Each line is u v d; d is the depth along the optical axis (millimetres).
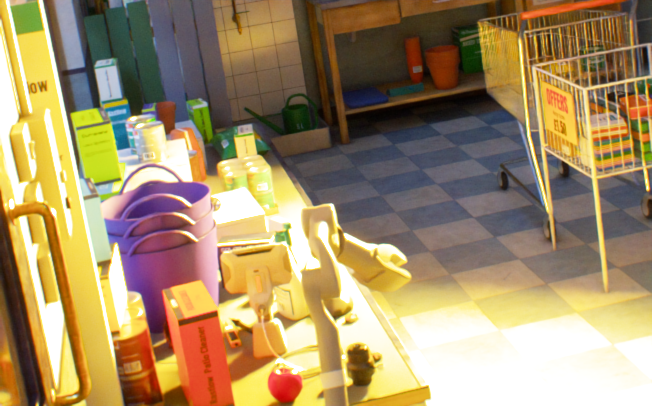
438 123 7056
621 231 4848
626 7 7783
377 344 2732
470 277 4587
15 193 1802
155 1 4920
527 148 5019
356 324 2862
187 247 2922
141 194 3153
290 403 2502
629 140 4222
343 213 5603
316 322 2239
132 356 2500
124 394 2522
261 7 7208
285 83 7327
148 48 4947
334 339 2230
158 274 2911
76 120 3362
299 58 7320
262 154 4537
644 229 4833
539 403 3529
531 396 3579
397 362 2624
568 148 4442
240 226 3390
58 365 1940
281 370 2518
